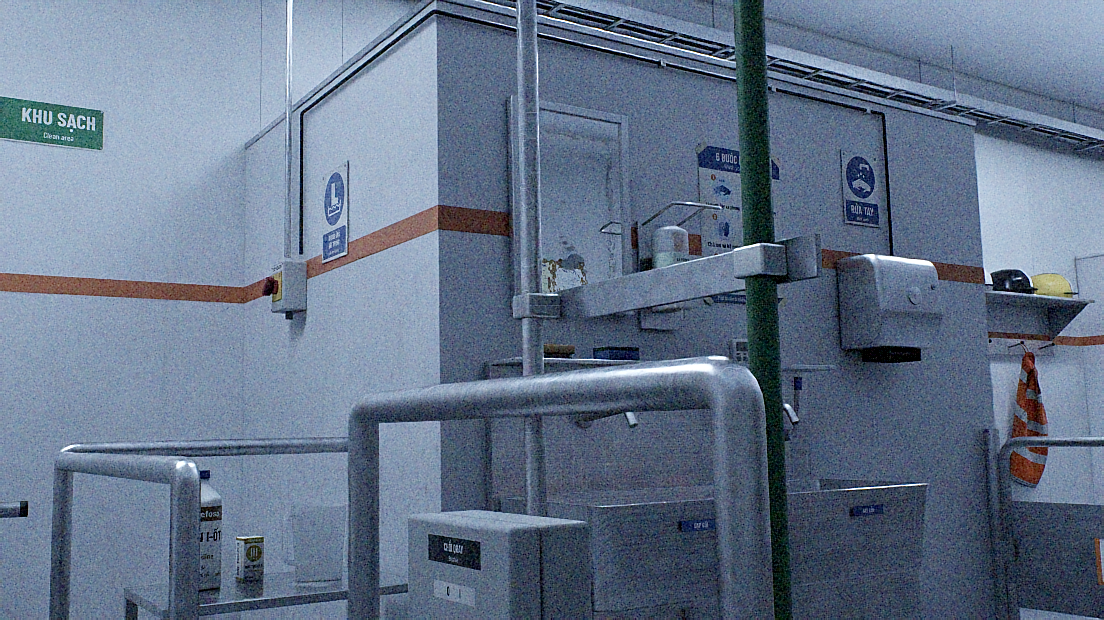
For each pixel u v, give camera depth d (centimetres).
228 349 340.0
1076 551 298.0
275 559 306.7
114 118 327.9
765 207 70.8
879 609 236.6
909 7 489.7
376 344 251.5
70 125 320.2
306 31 367.1
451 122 231.0
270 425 315.9
